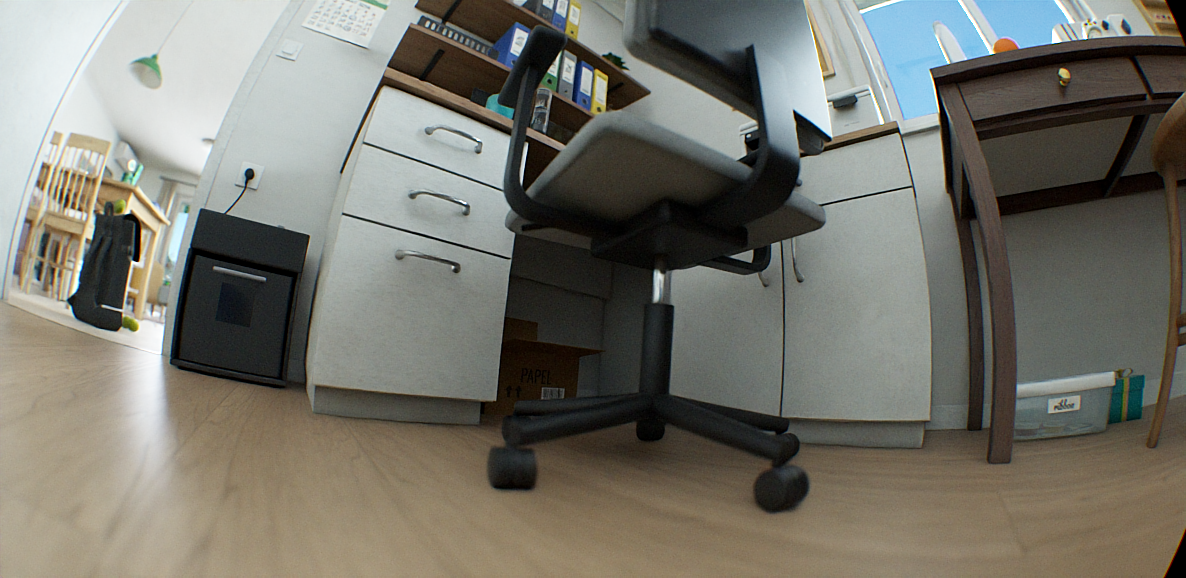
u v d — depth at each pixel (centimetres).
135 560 8.2
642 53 45.7
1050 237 56.4
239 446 33.9
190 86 259.8
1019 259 65.4
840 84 119.3
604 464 60.5
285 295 87.3
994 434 36.6
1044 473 23.0
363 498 31.2
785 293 88.1
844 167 79.9
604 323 190.0
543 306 170.9
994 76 39.8
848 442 72.6
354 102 123.8
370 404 73.3
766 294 92.1
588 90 168.3
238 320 78.1
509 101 72.7
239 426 41.4
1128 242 29.6
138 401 32.0
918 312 62.2
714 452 73.3
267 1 190.2
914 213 65.3
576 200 60.9
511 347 114.6
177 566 10.3
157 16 152.4
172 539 12.2
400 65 132.1
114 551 7.4
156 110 278.9
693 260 70.7
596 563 25.5
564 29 164.5
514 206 59.6
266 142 102.5
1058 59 25.2
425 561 22.3
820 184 84.6
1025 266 63.6
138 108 261.6
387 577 18.9
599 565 25.2
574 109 159.8
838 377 73.8
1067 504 13.0
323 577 16.5
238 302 78.5
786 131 47.0
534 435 45.6
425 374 76.5
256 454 33.5
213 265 74.4
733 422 46.9
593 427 52.2
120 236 81.8
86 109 186.8
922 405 57.7
